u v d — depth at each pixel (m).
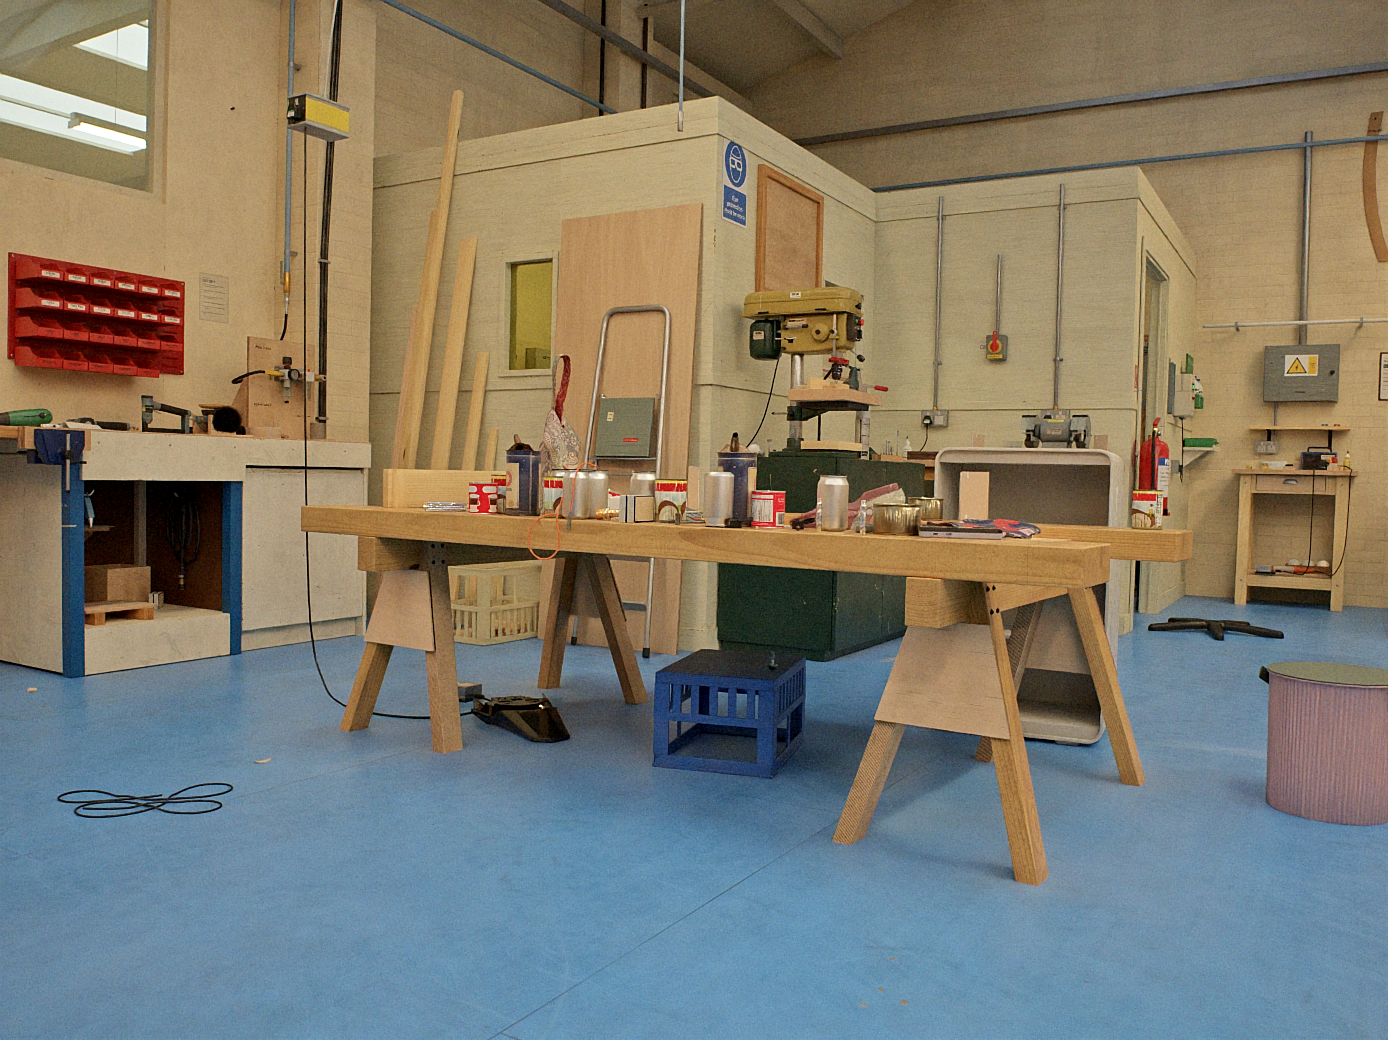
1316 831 2.490
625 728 3.402
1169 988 1.697
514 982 1.682
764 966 1.759
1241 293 7.705
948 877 2.174
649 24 7.652
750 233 5.094
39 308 4.349
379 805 2.557
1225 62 7.705
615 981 1.695
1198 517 7.891
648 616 4.730
